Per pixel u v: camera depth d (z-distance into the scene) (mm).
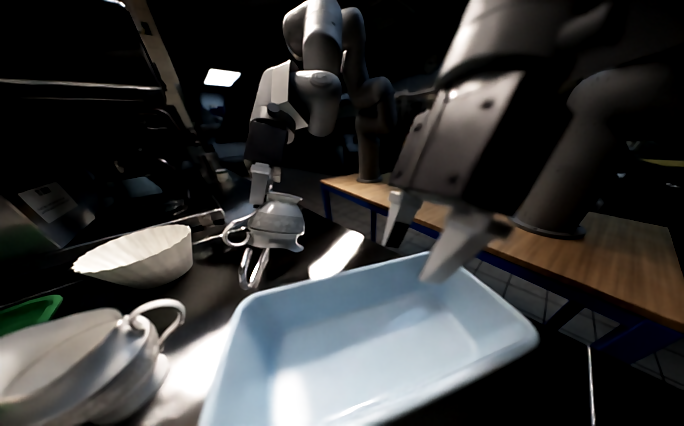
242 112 6490
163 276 281
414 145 143
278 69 288
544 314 1014
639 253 278
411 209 171
